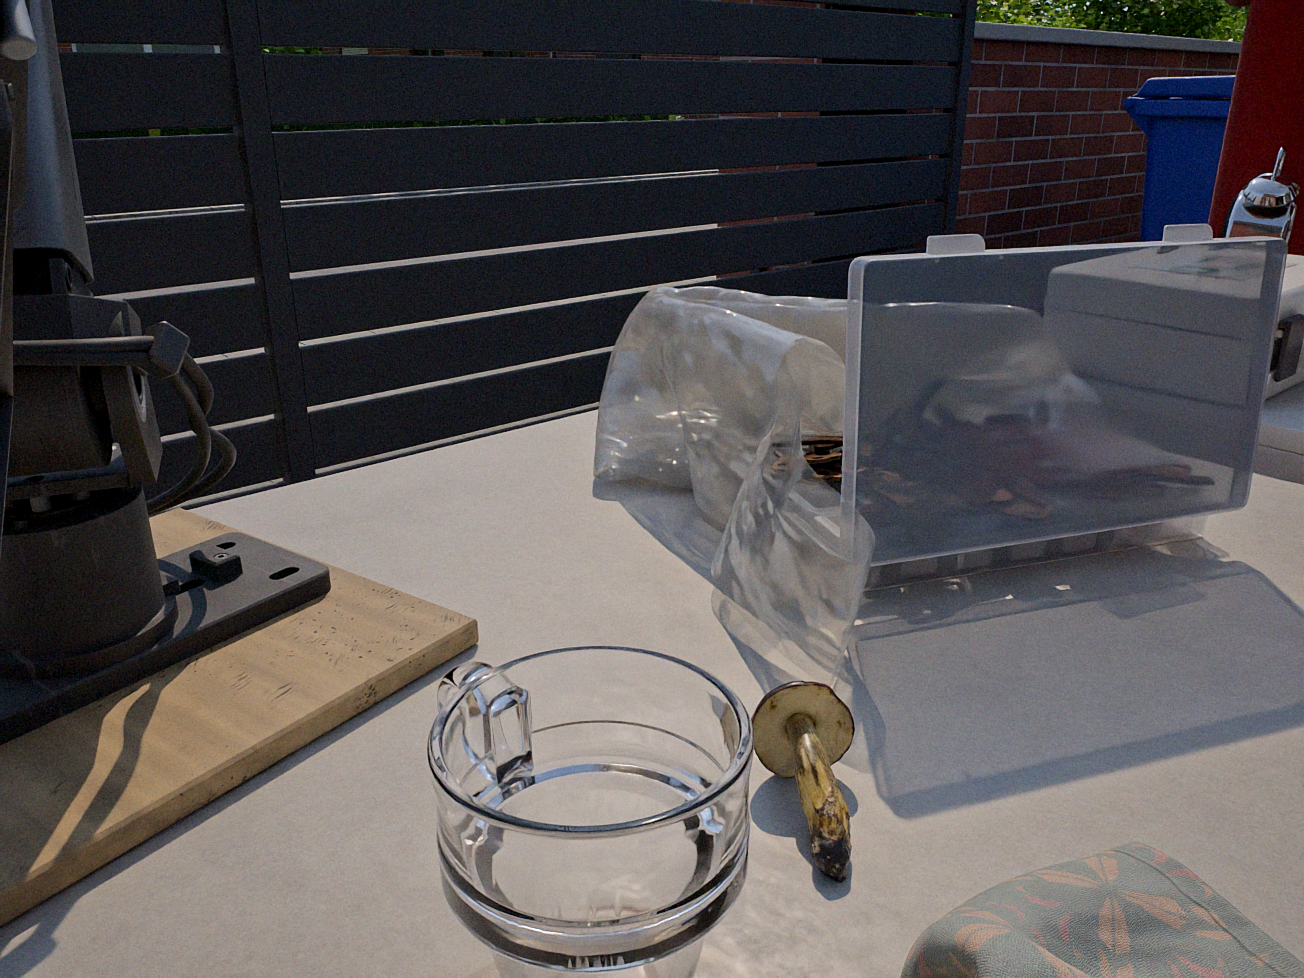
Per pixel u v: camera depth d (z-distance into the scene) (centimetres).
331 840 31.9
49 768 33.3
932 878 30.2
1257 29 106.7
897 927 28.5
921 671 41.0
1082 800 33.5
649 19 225.2
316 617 42.8
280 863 30.9
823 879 30.2
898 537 44.7
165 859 31.0
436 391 216.3
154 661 38.6
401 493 59.2
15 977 26.8
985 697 39.2
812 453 53.5
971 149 344.6
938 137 304.2
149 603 39.0
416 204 201.5
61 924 28.6
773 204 266.6
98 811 31.3
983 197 357.0
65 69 156.9
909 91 289.7
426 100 196.8
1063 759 35.6
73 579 36.1
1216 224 114.7
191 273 177.5
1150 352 46.0
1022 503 46.2
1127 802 33.4
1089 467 46.8
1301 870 30.4
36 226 32.3
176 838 31.9
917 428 43.4
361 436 207.7
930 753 36.0
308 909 29.1
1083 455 46.5
